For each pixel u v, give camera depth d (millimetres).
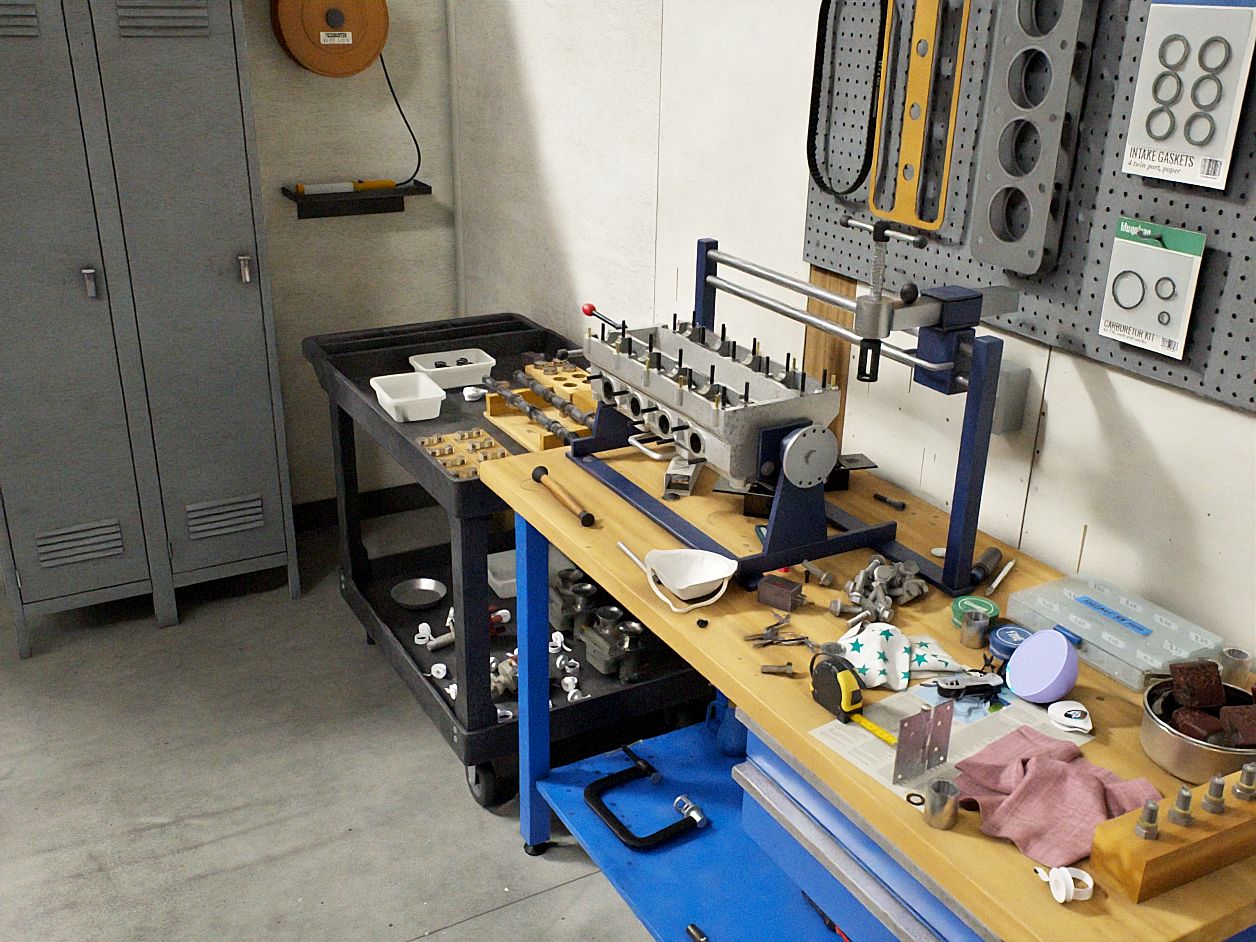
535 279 3588
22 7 2873
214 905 2538
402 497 4310
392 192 3767
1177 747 1478
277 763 2980
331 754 3016
